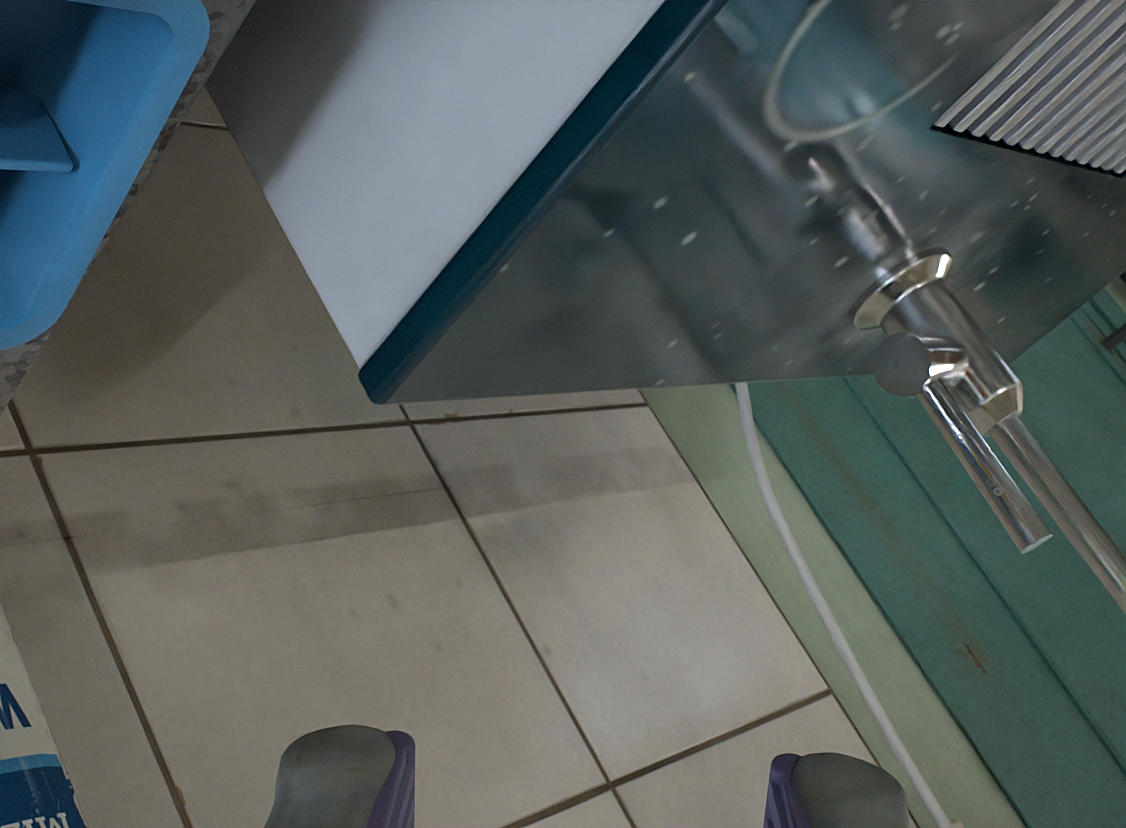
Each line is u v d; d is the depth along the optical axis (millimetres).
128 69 286
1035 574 1046
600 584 680
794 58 311
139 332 592
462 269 326
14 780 321
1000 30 354
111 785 450
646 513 745
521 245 318
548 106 310
